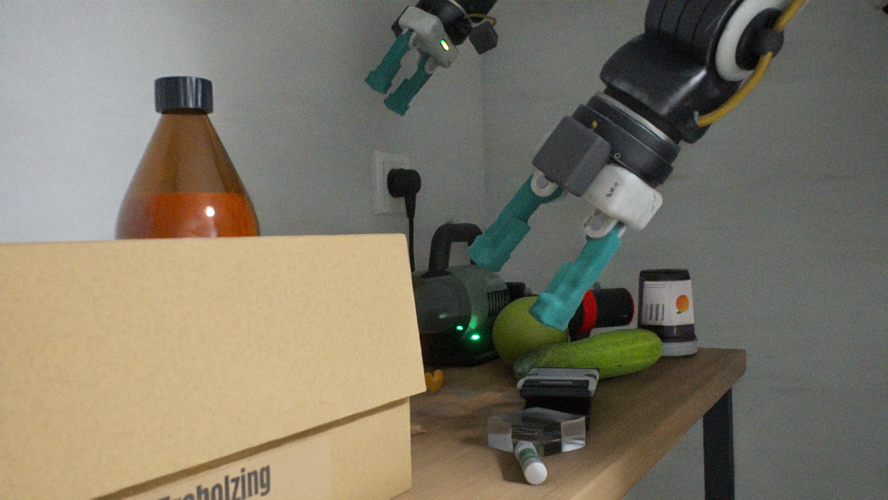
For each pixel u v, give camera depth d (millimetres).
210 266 346
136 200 435
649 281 963
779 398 1150
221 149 823
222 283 350
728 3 450
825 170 1113
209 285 344
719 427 972
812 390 1129
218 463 355
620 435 594
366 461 445
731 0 450
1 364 266
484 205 1354
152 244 322
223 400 342
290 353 379
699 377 816
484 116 1354
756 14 455
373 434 450
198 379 332
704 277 1194
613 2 1245
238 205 449
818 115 1115
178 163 773
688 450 1212
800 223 1130
